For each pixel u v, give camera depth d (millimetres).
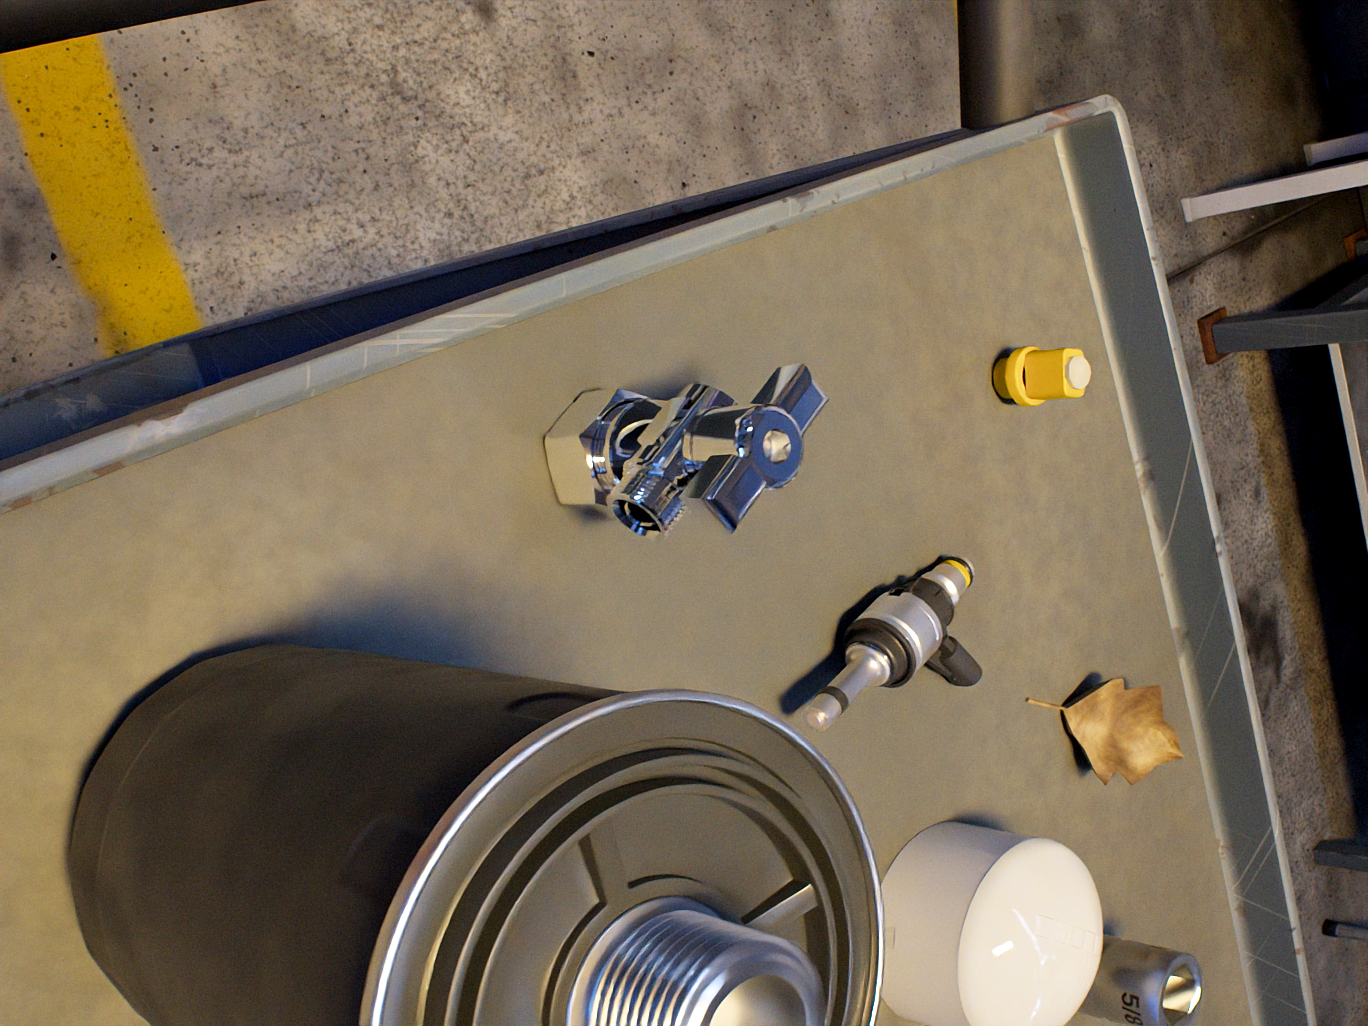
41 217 1044
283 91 1169
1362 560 2395
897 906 369
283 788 189
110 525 251
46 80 1045
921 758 387
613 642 322
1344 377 1944
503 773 161
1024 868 359
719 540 342
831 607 366
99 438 230
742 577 346
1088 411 438
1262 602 2169
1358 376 1971
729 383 345
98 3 224
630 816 175
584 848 170
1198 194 2045
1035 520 420
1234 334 2031
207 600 262
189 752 215
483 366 301
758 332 351
